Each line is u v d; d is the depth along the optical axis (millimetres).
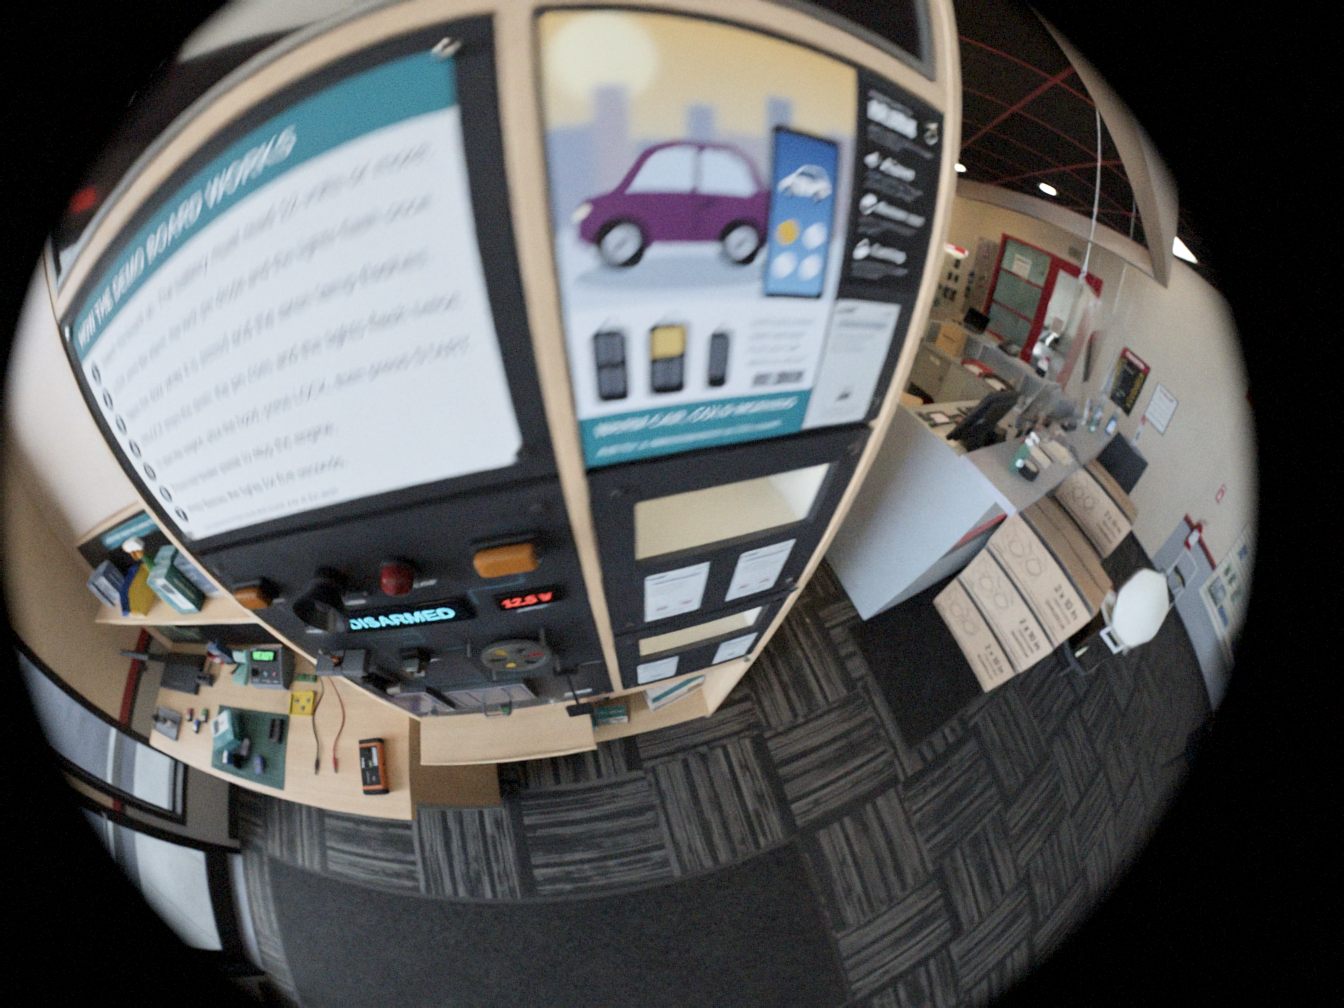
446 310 216
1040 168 691
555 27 97
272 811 915
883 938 521
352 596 392
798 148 175
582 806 1282
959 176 1912
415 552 368
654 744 1499
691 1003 471
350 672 459
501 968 604
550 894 950
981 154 1105
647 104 147
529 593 457
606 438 326
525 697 738
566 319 245
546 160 166
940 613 1787
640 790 1336
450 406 267
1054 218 1104
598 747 1496
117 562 429
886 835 964
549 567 438
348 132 109
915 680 1526
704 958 674
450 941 674
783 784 1286
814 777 1282
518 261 208
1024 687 1254
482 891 923
